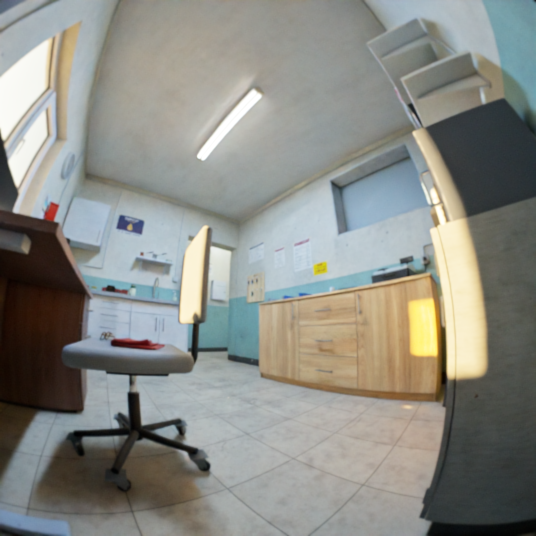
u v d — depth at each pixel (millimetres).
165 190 3149
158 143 2185
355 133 2069
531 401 142
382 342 1400
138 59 1103
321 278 2530
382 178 2314
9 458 199
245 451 769
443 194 374
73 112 1080
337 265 2385
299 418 1152
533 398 141
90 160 2196
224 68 1364
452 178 355
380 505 339
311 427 1010
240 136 2210
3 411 408
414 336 1227
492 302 260
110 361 503
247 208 3806
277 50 1201
